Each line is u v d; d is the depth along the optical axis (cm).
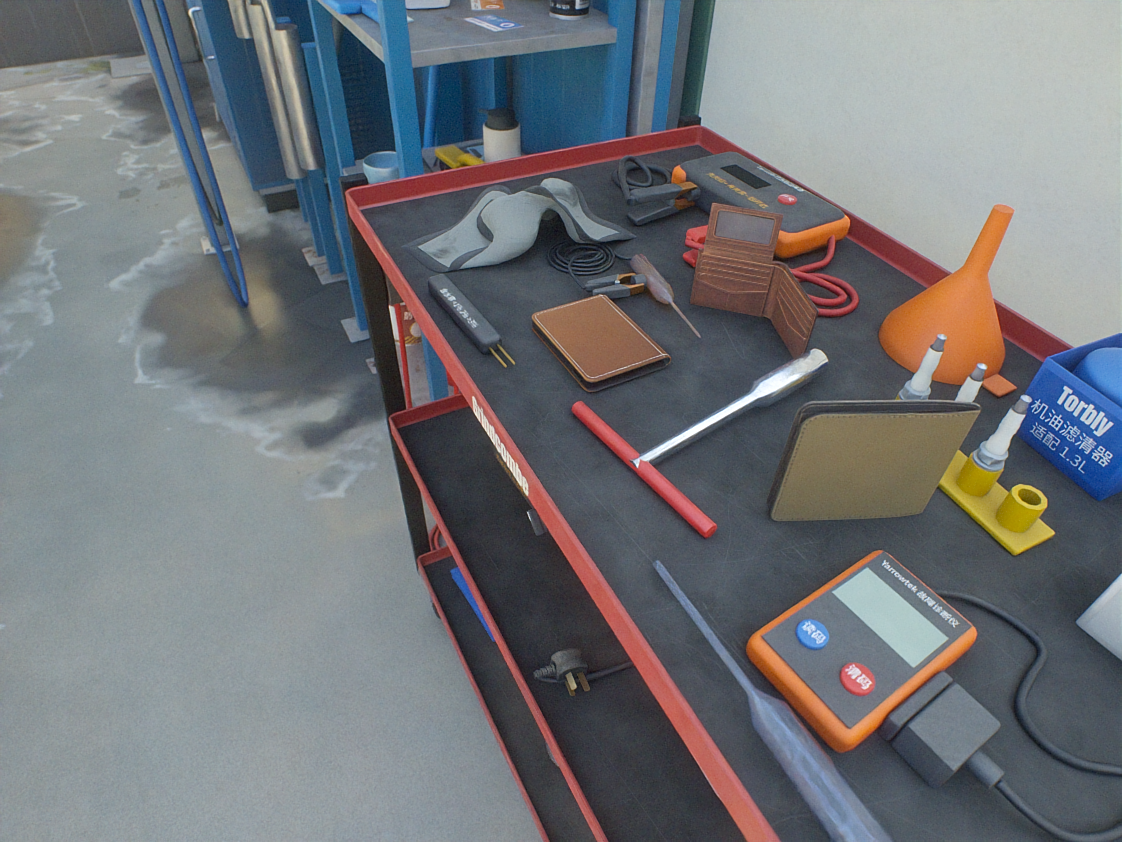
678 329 64.4
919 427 42.8
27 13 360.2
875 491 46.8
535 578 84.8
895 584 42.0
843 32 93.6
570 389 57.8
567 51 138.9
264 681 126.4
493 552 87.4
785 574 45.2
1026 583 45.1
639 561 45.6
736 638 41.8
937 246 91.2
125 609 136.0
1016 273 82.9
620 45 111.6
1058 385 51.0
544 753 103.0
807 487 46.0
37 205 256.0
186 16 367.0
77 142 298.5
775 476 46.7
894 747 36.9
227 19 210.3
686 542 46.8
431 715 123.0
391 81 99.3
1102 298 75.1
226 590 140.0
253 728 120.2
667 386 58.5
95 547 146.4
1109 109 68.9
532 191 70.7
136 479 160.4
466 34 104.8
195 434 171.6
